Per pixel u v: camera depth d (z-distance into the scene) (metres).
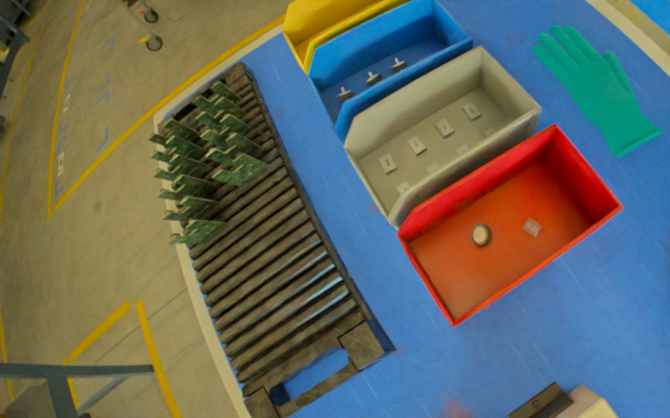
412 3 0.402
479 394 0.324
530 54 0.459
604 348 0.335
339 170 0.408
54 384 0.582
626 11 0.905
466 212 0.383
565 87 0.439
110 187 1.395
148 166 1.424
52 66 1.895
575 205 0.383
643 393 0.317
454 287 0.357
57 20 2.239
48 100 1.726
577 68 0.446
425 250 0.370
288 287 0.334
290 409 0.289
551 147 0.370
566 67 0.449
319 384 0.298
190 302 1.198
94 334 1.126
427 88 0.376
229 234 0.355
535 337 0.342
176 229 0.389
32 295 1.173
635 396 0.317
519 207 0.383
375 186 0.395
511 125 0.336
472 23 0.481
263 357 0.310
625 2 0.886
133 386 1.059
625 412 0.312
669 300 0.348
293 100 0.446
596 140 0.413
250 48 0.490
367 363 0.305
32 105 1.746
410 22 0.428
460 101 0.430
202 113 0.345
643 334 0.338
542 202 0.385
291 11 0.423
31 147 1.567
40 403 0.492
